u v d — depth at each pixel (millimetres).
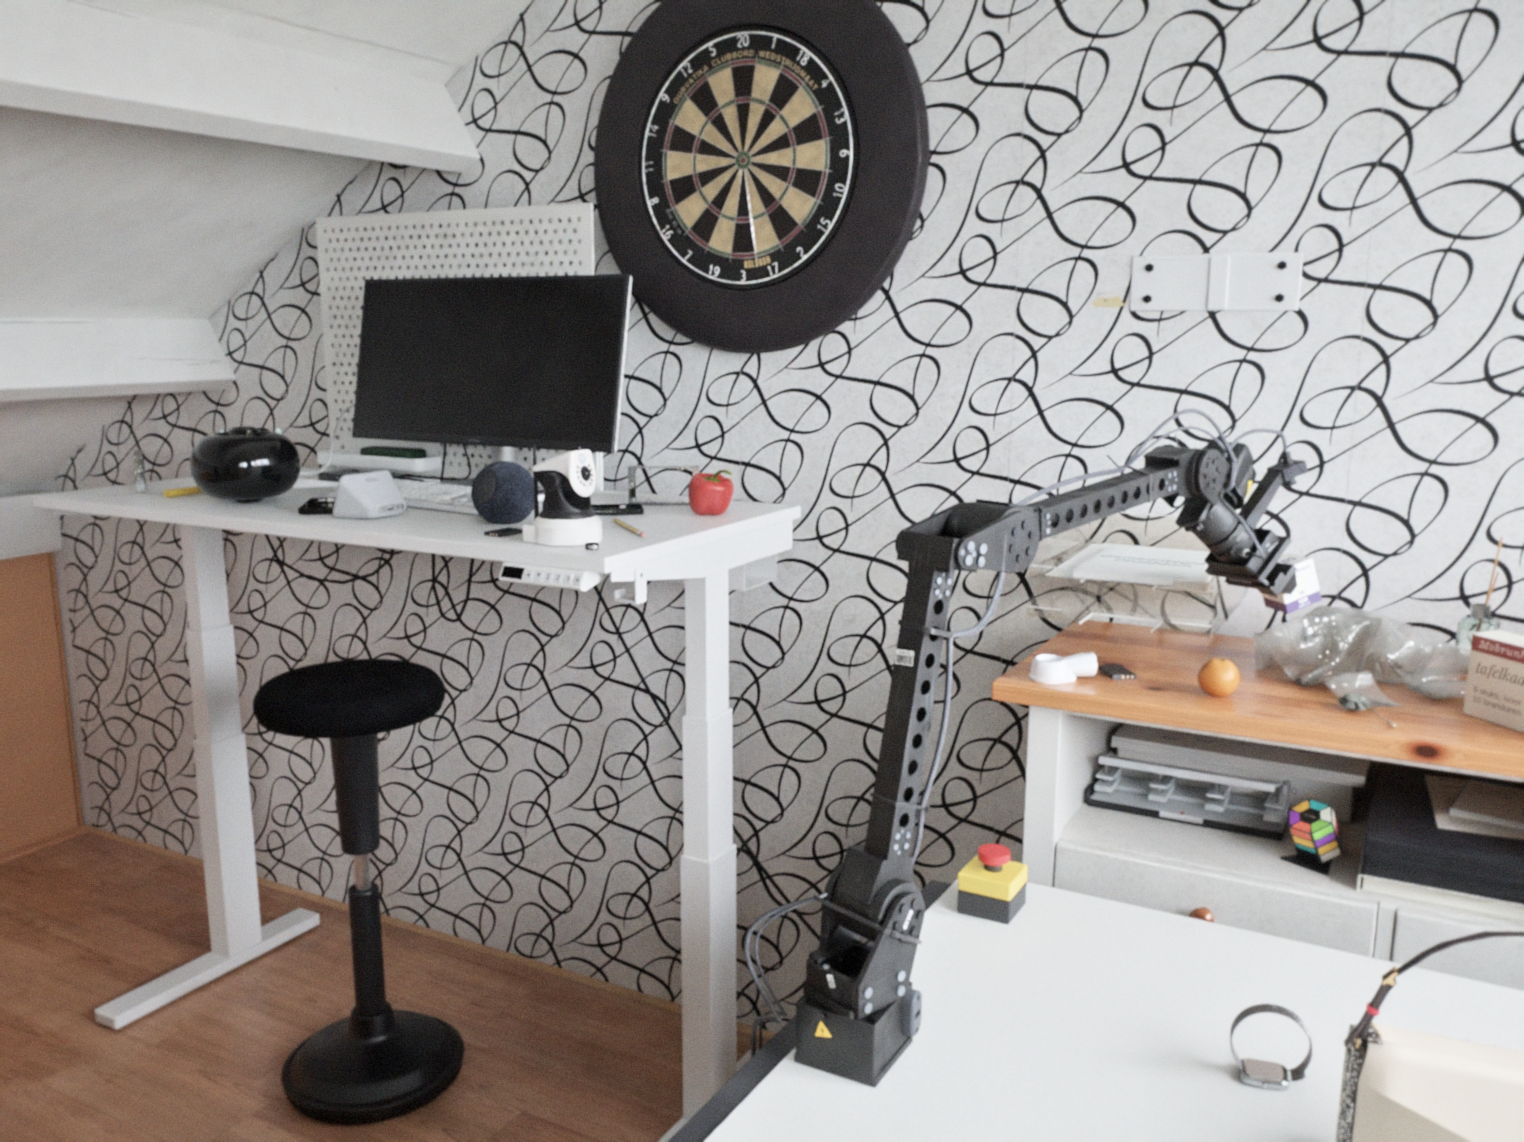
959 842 2347
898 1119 1184
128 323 2901
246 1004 2746
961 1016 1360
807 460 2364
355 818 2333
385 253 2697
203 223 2671
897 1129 1170
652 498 2420
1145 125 1978
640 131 2364
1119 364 2059
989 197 2115
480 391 2490
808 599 2414
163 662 3404
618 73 2370
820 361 2316
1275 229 1914
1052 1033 1328
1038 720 1756
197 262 2807
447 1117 2356
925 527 1300
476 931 3003
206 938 3039
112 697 3543
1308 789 1863
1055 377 2113
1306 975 1447
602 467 2534
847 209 2197
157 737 3474
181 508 2281
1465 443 1842
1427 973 1452
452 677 2899
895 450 2275
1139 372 2046
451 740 2935
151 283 2798
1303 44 1854
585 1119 2351
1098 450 2100
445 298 2537
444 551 1952
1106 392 2077
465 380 2509
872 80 2131
